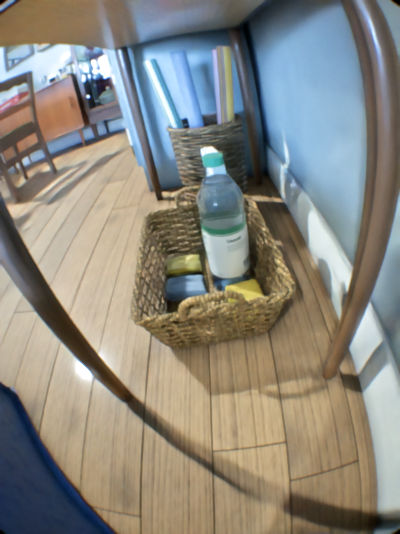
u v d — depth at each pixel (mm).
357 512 192
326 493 249
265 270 545
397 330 288
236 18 426
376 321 340
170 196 1007
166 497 296
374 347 335
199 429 389
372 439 294
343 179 407
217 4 293
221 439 369
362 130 291
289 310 537
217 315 428
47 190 1468
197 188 641
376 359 326
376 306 354
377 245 217
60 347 561
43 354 549
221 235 480
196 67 739
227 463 335
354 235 410
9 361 540
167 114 632
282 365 451
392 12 68
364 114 268
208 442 368
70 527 175
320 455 307
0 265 912
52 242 934
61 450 366
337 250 478
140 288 483
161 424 404
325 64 307
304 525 211
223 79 538
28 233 1058
